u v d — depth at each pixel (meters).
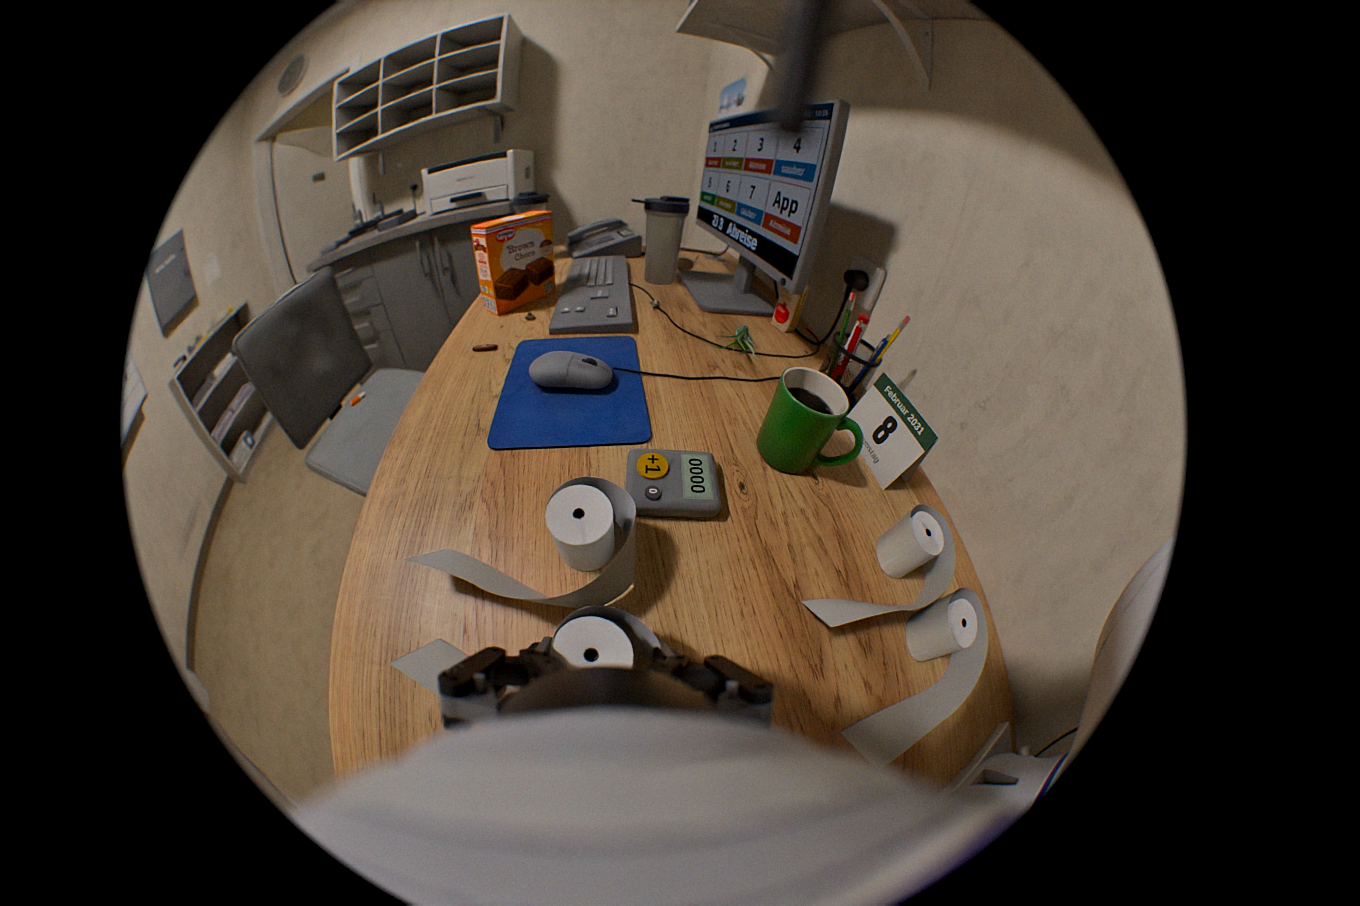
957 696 0.113
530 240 0.502
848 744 0.136
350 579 0.189
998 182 0.129
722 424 0.383
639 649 0.205
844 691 0.173
